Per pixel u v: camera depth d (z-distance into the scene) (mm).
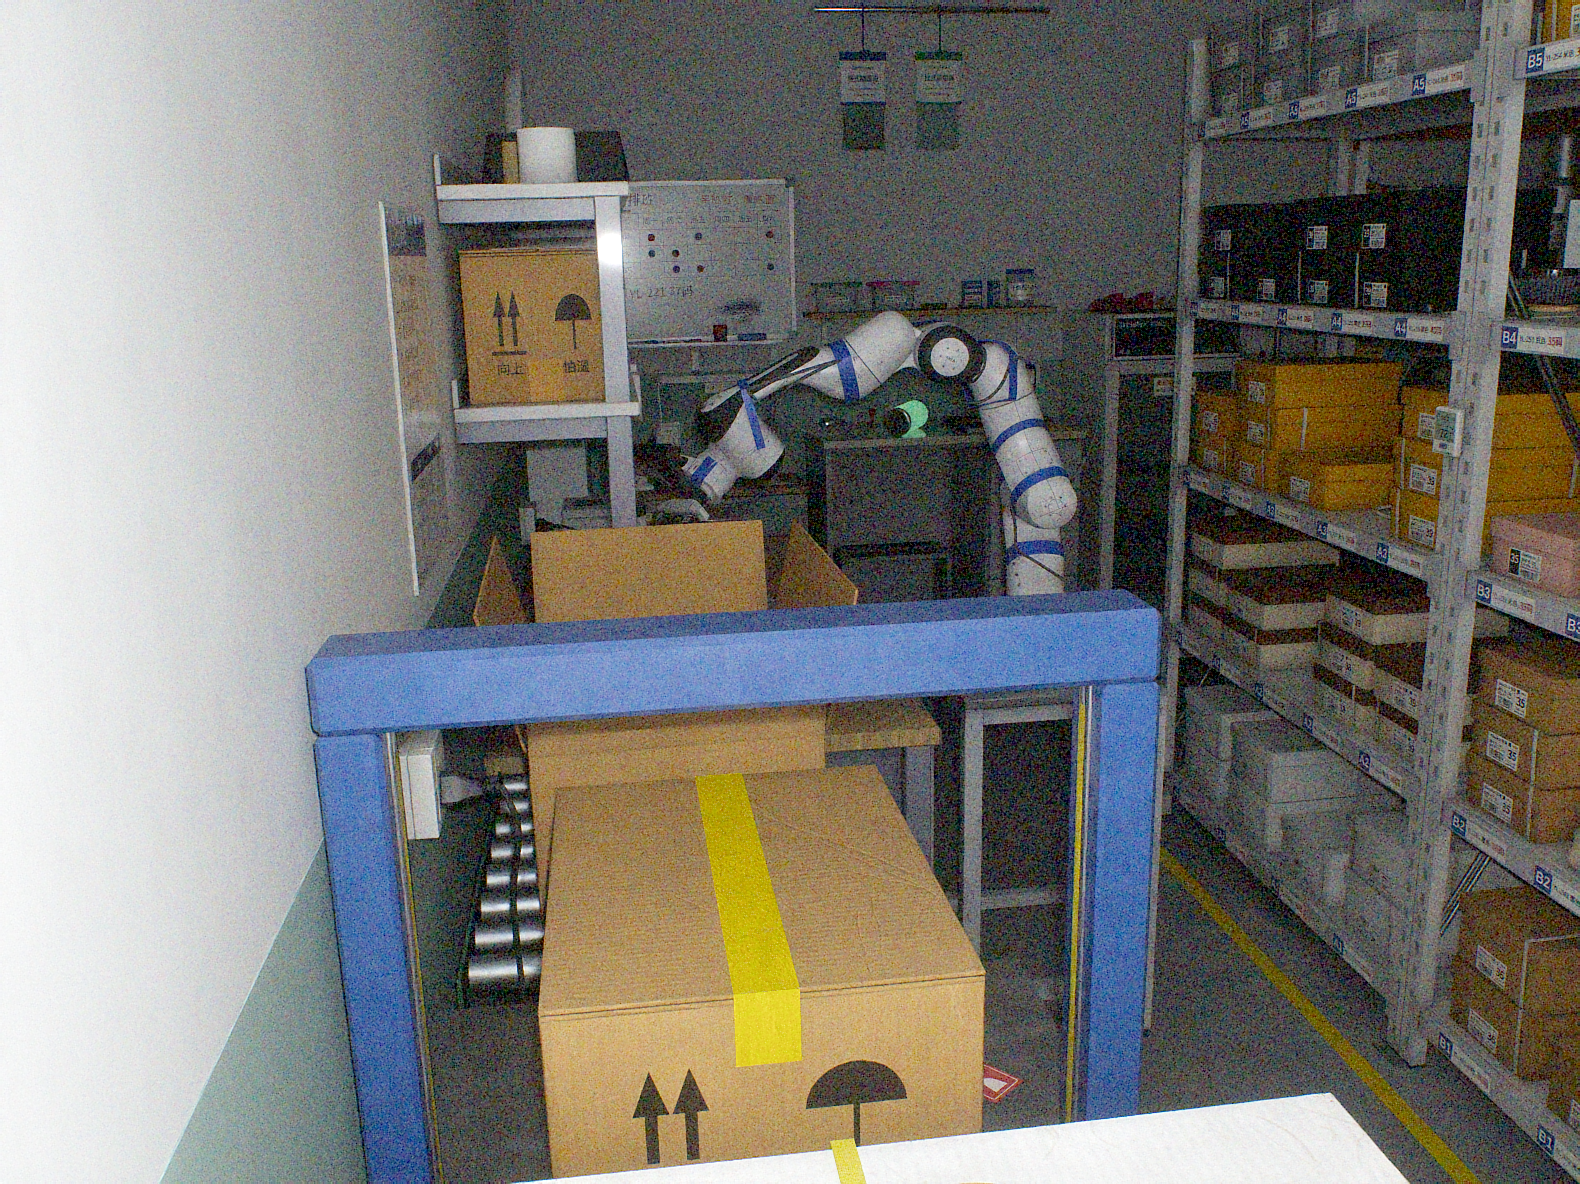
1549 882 2099
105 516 583
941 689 945
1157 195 4836
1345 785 3118
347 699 889
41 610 512
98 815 556
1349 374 2972
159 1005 613
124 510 606
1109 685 966
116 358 606
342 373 1122
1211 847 3465
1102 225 4835
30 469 509
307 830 914
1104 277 4882
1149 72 4727
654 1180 636
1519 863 2170
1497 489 2359
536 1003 1348
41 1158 482
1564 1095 2132
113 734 578
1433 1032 2435
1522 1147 2275
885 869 1147
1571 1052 2113
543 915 1484
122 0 634
